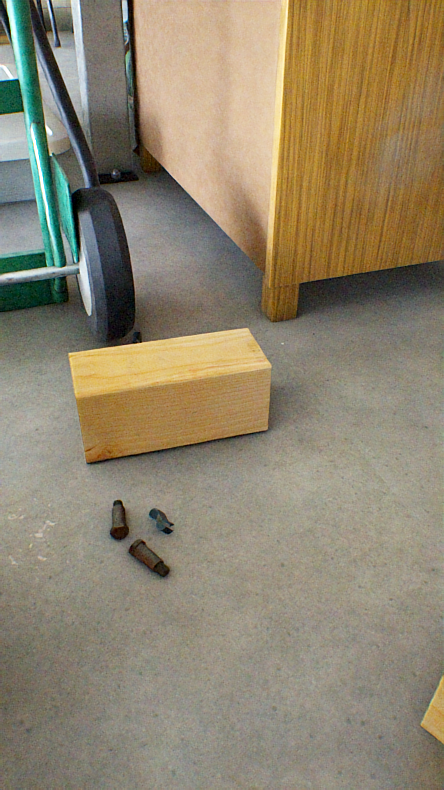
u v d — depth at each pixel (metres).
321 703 0.459
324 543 0.581
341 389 0.777
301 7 0.668
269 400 0.683
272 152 0.769
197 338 0.701
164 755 0.428
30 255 0.884
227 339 0.701
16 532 0.585
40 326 0.887
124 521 0.585
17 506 0.611
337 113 0.753
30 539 0.578
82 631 0.503
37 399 0.750
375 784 0.414
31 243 1.119
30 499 0.619
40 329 0.880
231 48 0.829
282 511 0.612
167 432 0.665
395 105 0.775
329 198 0.816
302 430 0.712
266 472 0.656
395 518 0.607
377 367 0.818
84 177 1.032
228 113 0.883
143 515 0.605
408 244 0.908
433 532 0.594
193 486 0.638
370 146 0.795
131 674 0.475
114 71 1.296
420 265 1.072
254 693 0.465
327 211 0.827
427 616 0.520
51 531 0.587
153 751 0.430
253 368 0.654
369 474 0.656
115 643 0.496
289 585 0.543
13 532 0.585
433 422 0.728
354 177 0.812
